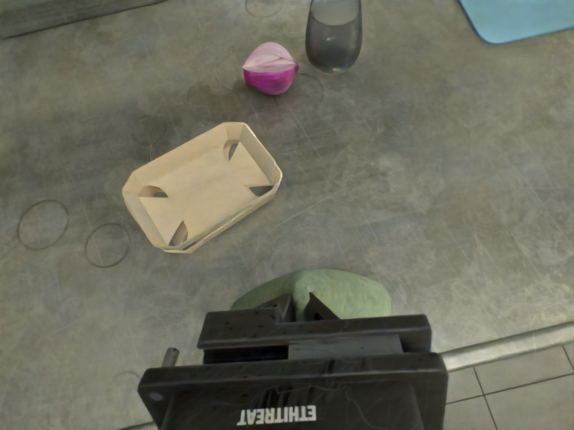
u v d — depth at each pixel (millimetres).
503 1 587
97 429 422
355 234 478
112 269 488
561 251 451
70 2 619
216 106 566
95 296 477
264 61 531
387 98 547
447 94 541
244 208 460
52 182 542
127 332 458
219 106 566
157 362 442
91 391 437
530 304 432
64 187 537
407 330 131
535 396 1160
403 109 538
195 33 622
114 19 648
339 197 498
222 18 629
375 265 462
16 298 484
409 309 441
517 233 462
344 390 118
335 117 542
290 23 613
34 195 536
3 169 556
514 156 499
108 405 430
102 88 596
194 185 497
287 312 169
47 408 434
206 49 607
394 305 444
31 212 527
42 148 564
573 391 1157
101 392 436
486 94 536
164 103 576
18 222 523
